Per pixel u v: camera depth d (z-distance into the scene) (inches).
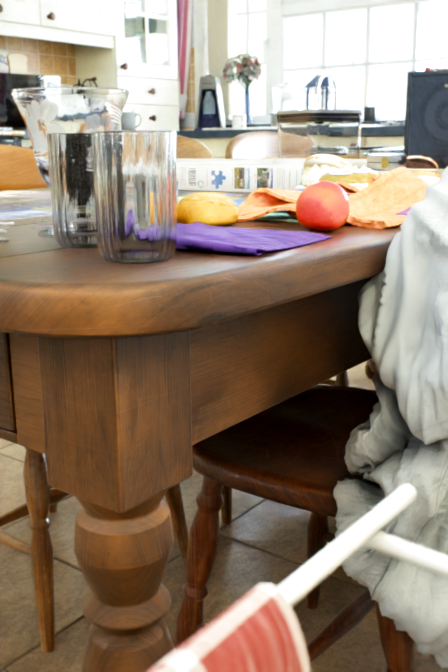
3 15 138.50
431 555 10.51
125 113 158.65
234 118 165.23
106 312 20.55
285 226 33.89
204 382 26.41
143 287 20.71
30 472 50.89
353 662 51.26
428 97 62.32
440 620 33.51
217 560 63.91
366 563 32.69
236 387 27.99
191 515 71.65
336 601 58.06
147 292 20.70
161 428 24.19
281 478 37.47
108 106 29.60
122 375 22.43
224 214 33.59
